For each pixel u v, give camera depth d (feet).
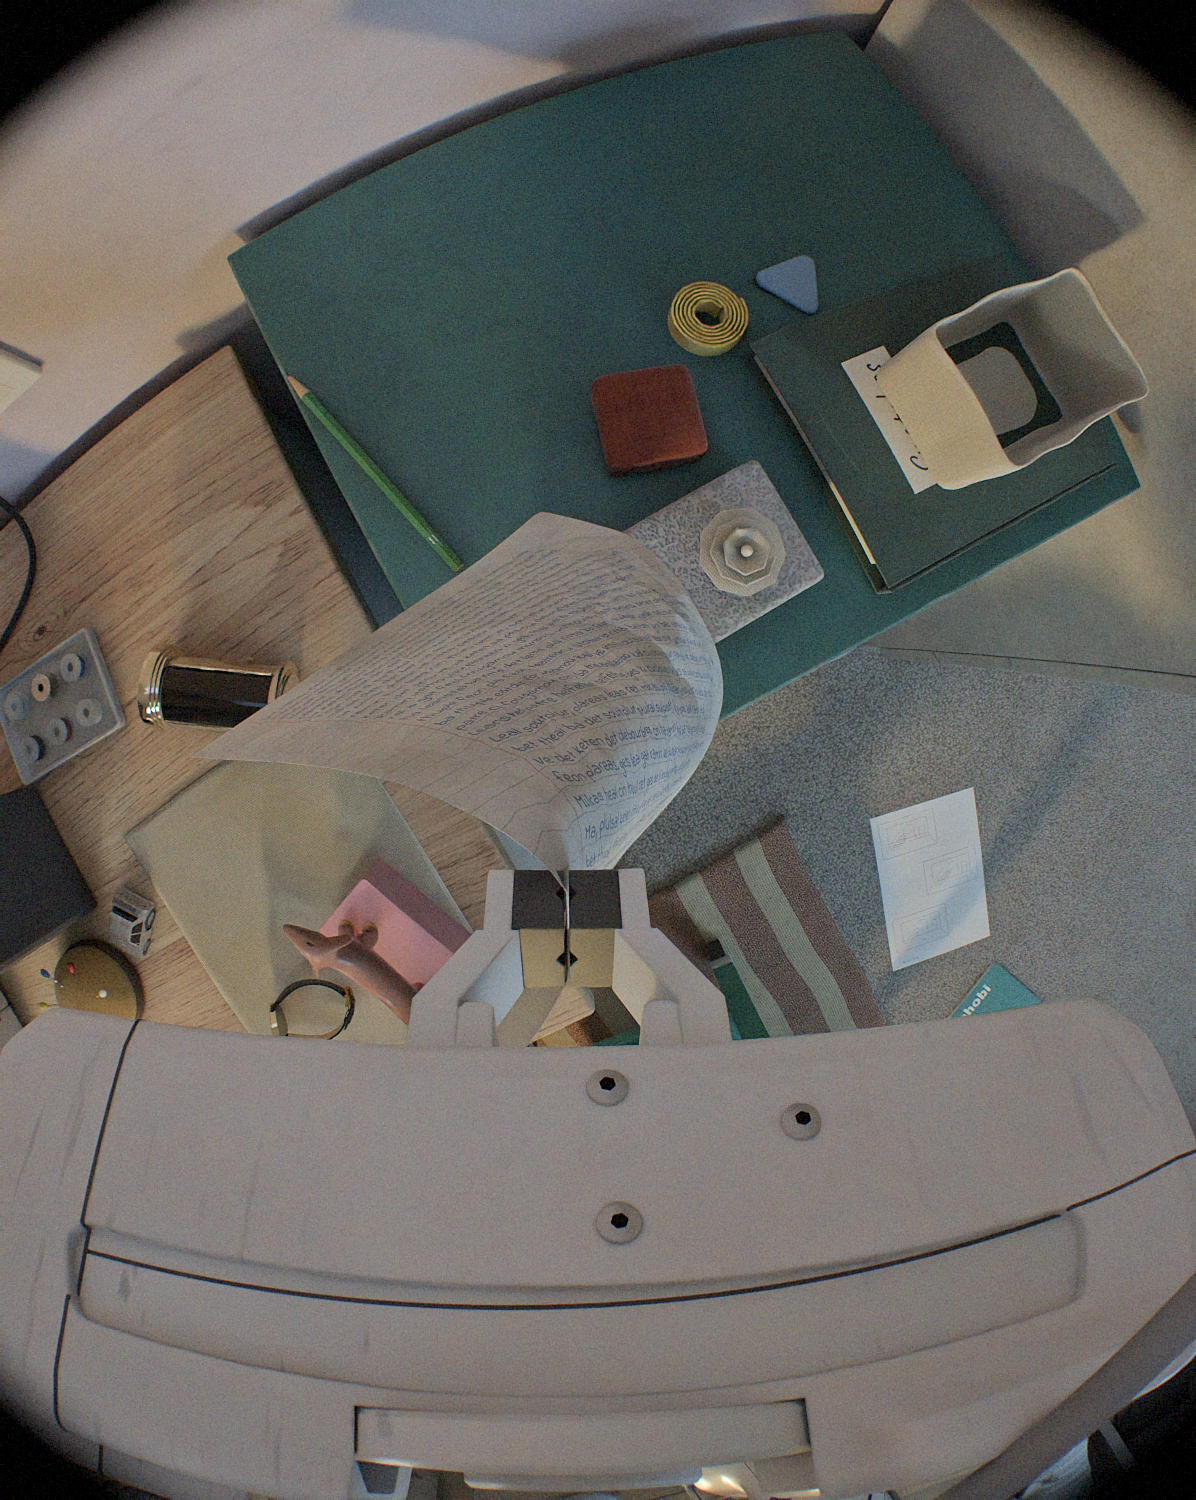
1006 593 2.385
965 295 1.191
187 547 1.585
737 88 1.163
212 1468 0.179
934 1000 4.536
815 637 1.357
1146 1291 0.223
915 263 1.245
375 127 1.091
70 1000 1.590
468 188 1.189
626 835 0.722
